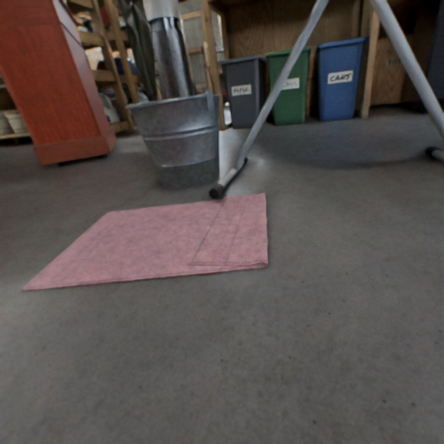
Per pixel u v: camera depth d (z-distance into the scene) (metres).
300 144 1.172
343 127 1.463
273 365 0.247
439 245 0.386
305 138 1.292
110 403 0.232
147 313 0.328
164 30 1.707
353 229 0.455
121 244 0.498
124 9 2.293
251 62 1.691
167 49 1.751
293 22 1.851
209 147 0.750
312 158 0.925
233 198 0.644
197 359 0.262
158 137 0.692
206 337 0.285
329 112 1.740
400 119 1.489
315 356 0.250
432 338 0.253
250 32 1.947
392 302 0.299
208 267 0.398
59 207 0.752
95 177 1.045
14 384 0.260
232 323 0.298
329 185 0.663
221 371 0.248
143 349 0.280
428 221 0.450
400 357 0.240
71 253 0.489
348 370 0.235
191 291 0.356
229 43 2.017
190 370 0.252
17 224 0.666
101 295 0.370
